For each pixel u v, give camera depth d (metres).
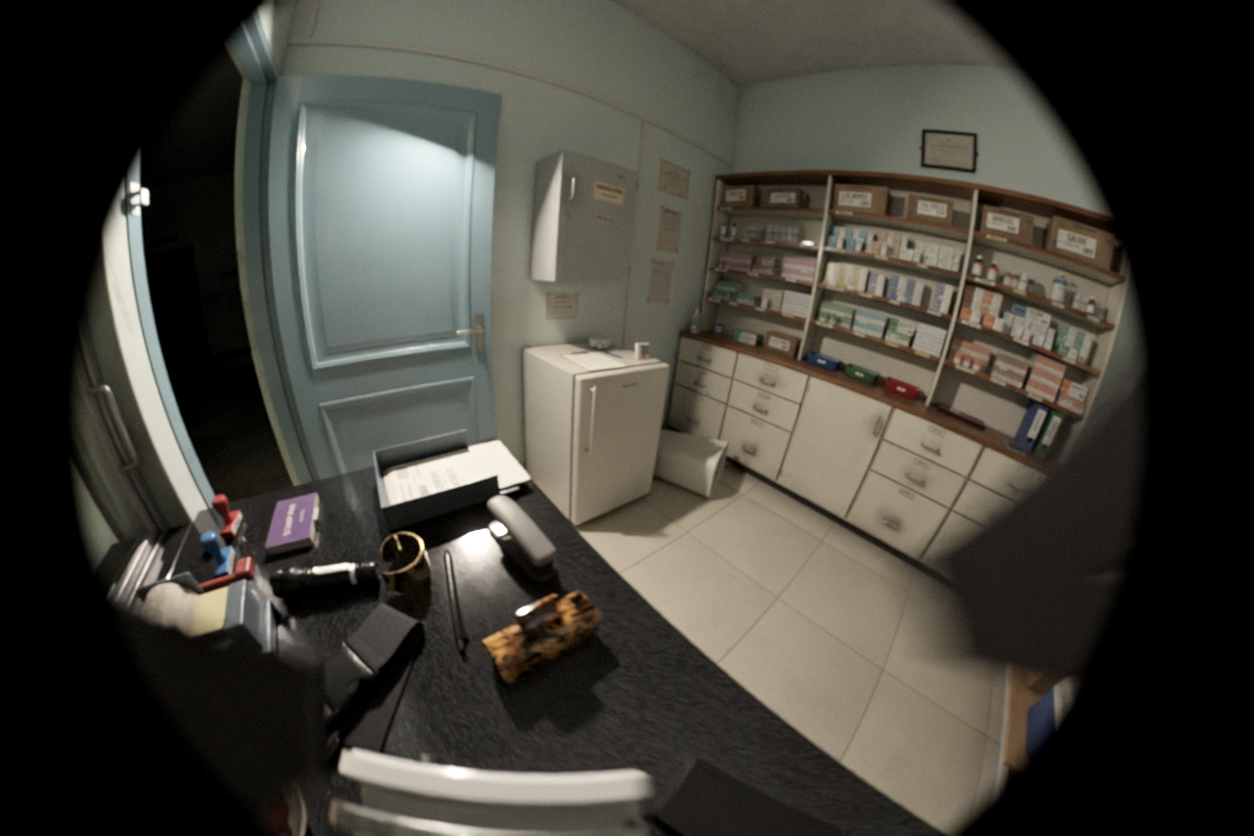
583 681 0.256
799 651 1.096
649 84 1.515
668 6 1.117
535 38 1.055
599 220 1.476
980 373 1.166
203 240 2.371
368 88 0.737
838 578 1.449
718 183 2.136
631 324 2.215
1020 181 0.800
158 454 0.243
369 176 0.912
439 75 0.936
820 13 0.884
